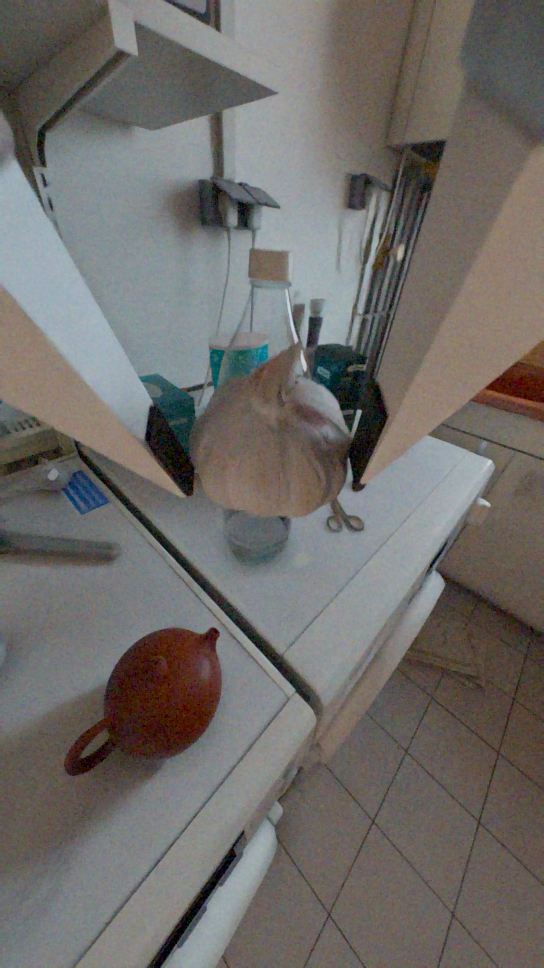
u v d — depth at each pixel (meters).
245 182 0.647
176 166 0.550
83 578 0.355
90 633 0.306
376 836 0.773
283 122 0.644
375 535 0.433
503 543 1.123
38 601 0.330
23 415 0.548
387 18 0.695
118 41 0.241
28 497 0.459
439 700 1.018
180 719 0.210
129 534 0.412
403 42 0.753
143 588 0.349
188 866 0.195
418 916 0.683
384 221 1.025
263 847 0.377
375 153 0.858
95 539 0.402
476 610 1.287
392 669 0.479
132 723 0.206
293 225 0.782
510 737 0.948
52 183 0.453
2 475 0.504
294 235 0.799
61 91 0.316
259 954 0.636
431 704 1.008
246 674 0.284
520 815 0.815
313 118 0.685
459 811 0.816
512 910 0.695
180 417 0.515
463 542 1.230
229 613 0.360
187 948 0.268
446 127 0.765
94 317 0.054
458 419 1.056
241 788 0.225
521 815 0.816
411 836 0.776
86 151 0.462
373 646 0.355
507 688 1.057
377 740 0.926
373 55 0.714
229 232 0.617
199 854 0.200
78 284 0.050
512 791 0.852
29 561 0.370
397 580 0.374
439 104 0.758
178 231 0.602
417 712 0.988
